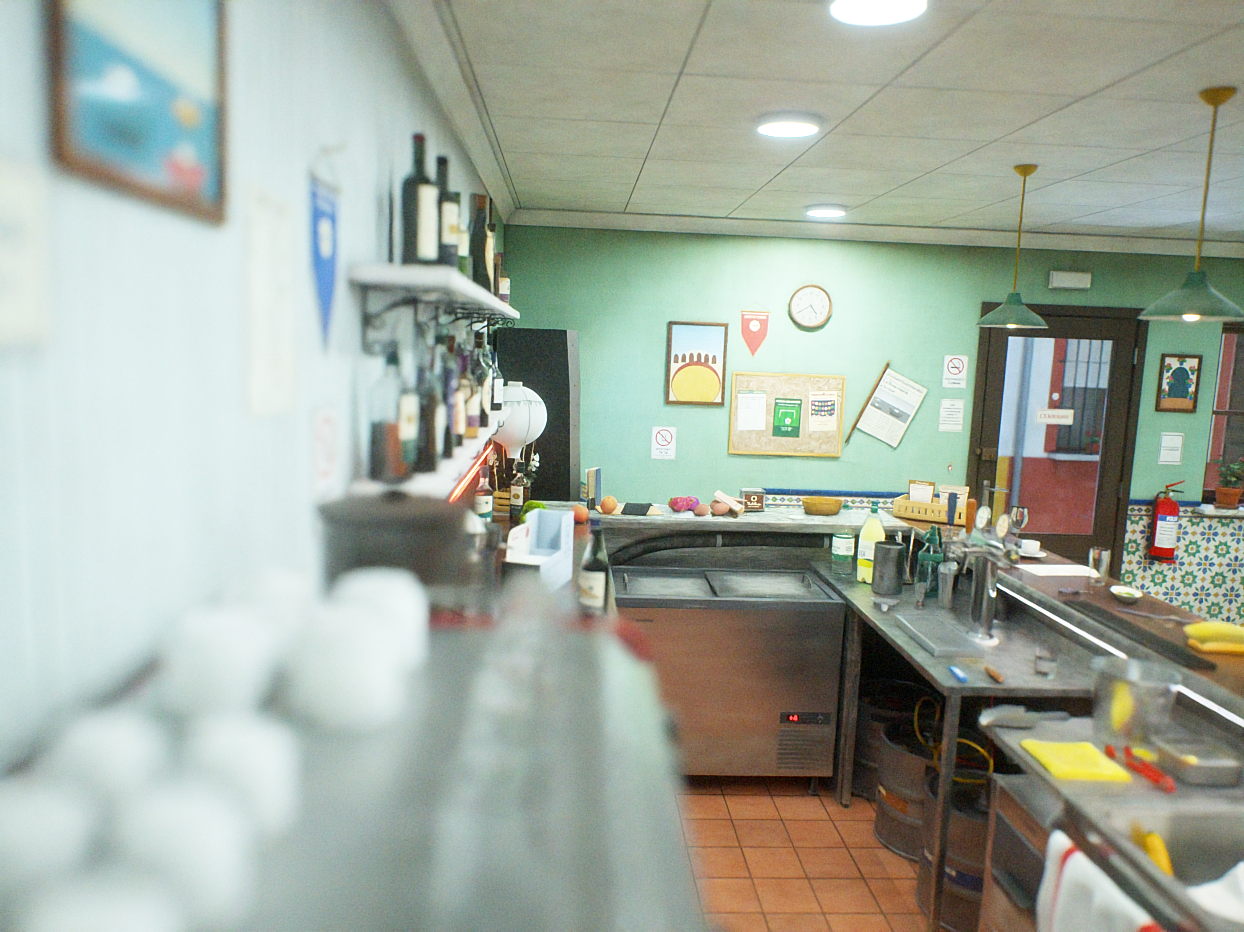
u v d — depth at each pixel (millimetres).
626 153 3726
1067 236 5516
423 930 483
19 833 468
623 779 581
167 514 947
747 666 3696
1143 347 5678
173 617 970
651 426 5599
